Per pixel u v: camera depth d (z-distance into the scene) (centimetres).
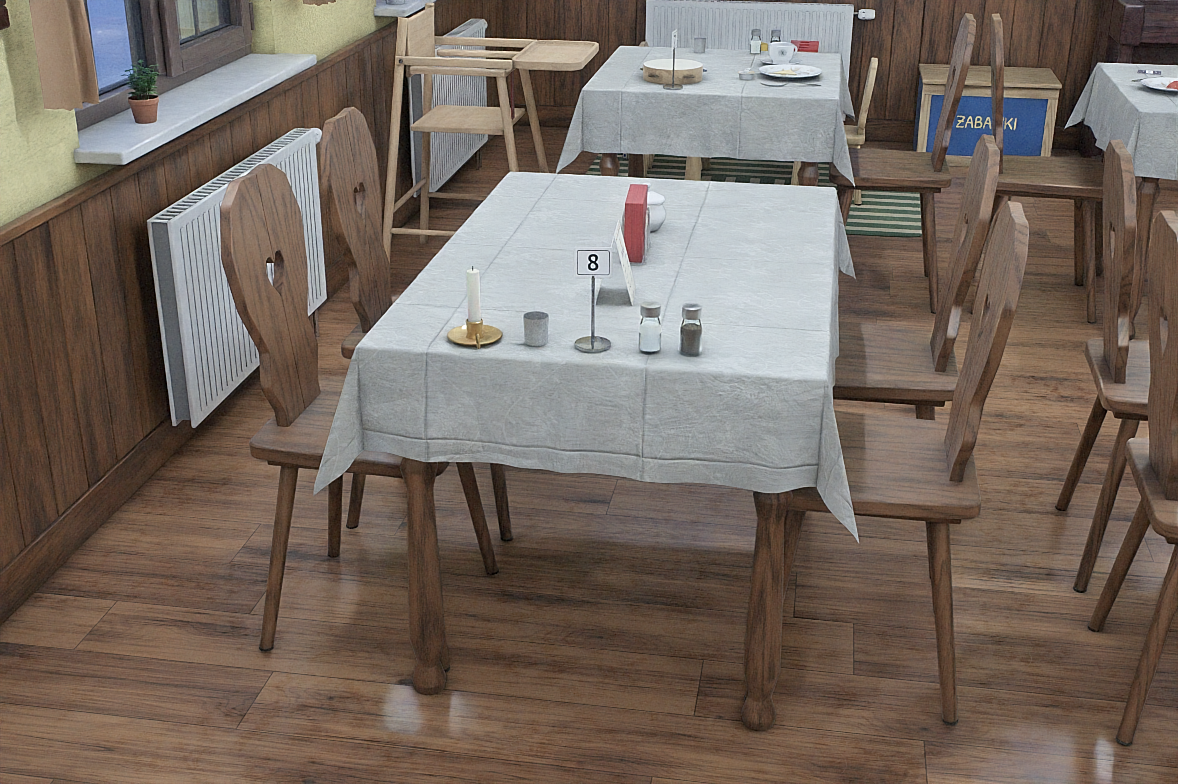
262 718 268.9
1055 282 506.4
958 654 290.0
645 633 296.5
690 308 236.4
